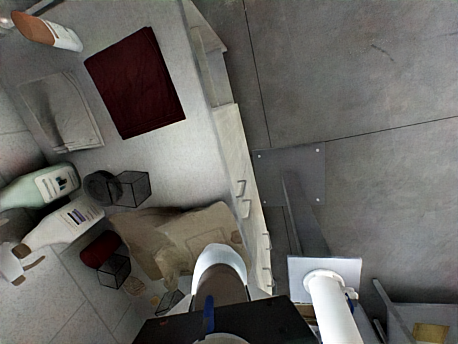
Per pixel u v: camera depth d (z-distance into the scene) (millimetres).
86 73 469
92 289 673
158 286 729
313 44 1072
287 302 153
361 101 1124
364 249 1478
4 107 535
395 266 1476
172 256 637
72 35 424
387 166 1224
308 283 614
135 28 406
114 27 415
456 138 1092
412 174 1210
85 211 578
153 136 494
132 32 411
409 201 1275
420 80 1031
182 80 426
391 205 1310
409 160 1185
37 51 475
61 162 568
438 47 968
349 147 1231
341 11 996
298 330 122
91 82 475
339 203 1384
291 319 133
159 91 442
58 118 512
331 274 581
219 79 1136
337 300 517
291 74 1149
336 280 583
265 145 1342
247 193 929
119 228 646
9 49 489
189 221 509
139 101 461
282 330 121
